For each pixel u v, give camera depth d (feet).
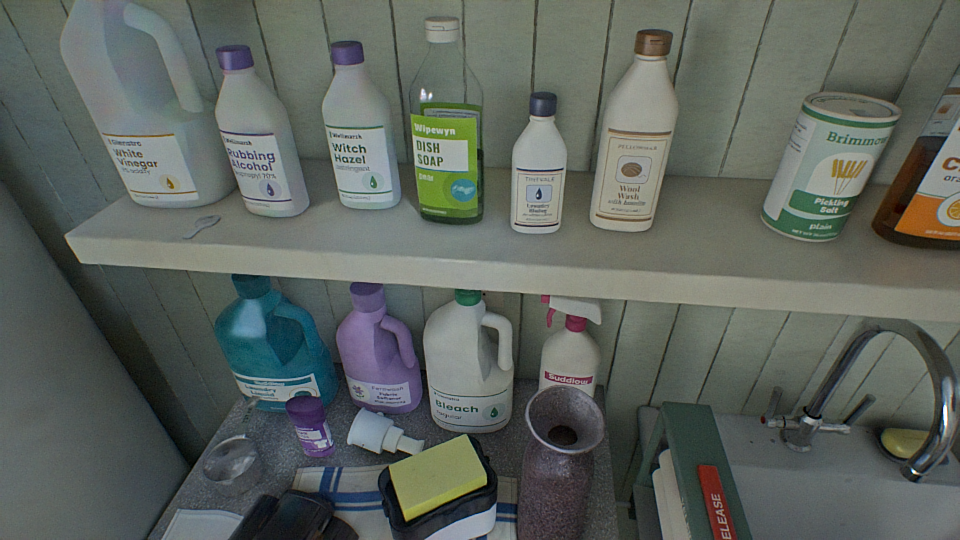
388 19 1.978
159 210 1.973
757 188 2.110
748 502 3.011
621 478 3.733
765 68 1.929
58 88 2.325
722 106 2.033
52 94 2.347
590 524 2.403
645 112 1.551
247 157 1.769
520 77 2.055
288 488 2.559
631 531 4.191
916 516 2.904
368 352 2.615
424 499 2.045
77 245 1.843
